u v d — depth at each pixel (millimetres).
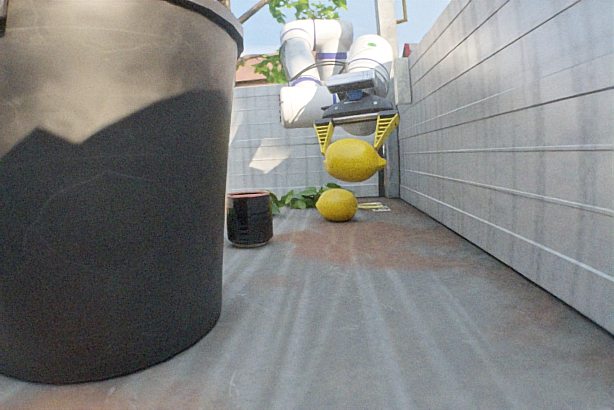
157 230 214
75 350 186
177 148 220
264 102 1178
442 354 226
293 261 486
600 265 221
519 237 357
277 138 1185
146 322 214
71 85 164
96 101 174
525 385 175
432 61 661
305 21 1211
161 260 219
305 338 267
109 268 193
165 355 228
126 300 202
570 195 264
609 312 204
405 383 198
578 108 244
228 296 362
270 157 1195
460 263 425
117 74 179
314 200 1088
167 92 206
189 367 225
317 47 1242
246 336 273
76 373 188
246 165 1204
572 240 261
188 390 198
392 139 1110
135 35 182
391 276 401
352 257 491
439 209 676
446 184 632
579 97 241
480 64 437
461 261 433
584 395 151
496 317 270
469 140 505
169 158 216
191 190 236
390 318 293
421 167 818
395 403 180
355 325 285
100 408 172
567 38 244
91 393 185
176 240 229
